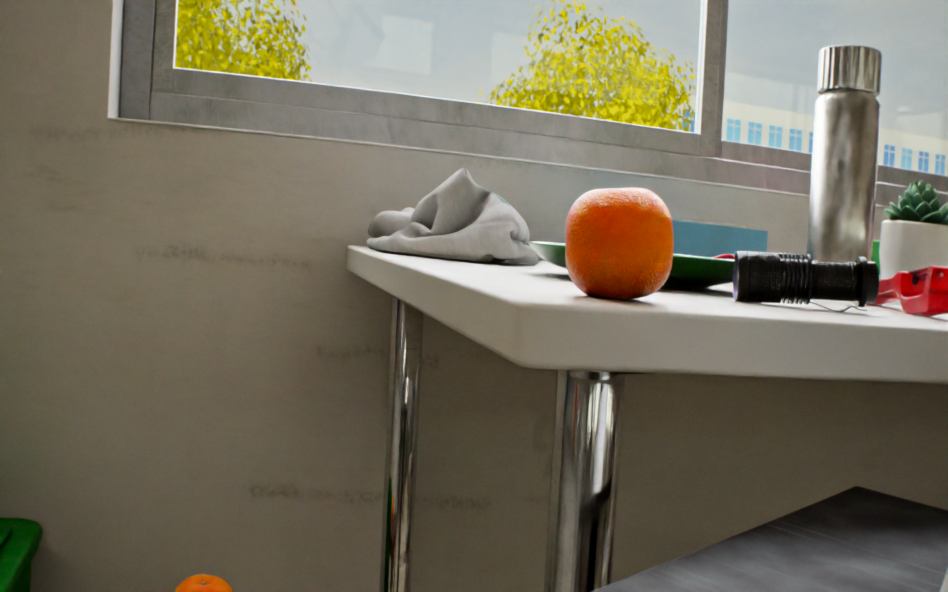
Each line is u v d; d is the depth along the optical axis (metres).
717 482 1.235
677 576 0.327
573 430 0.467
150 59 1.076
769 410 1.250
